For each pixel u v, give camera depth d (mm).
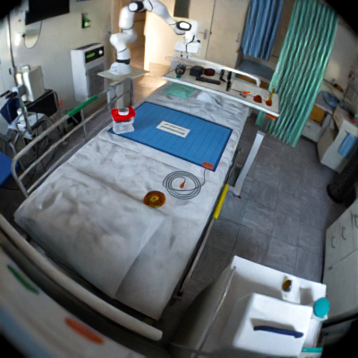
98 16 1871
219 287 688
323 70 1279
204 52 2962
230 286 614
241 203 1890
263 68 2907
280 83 1705
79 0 1461
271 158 2387
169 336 1086
